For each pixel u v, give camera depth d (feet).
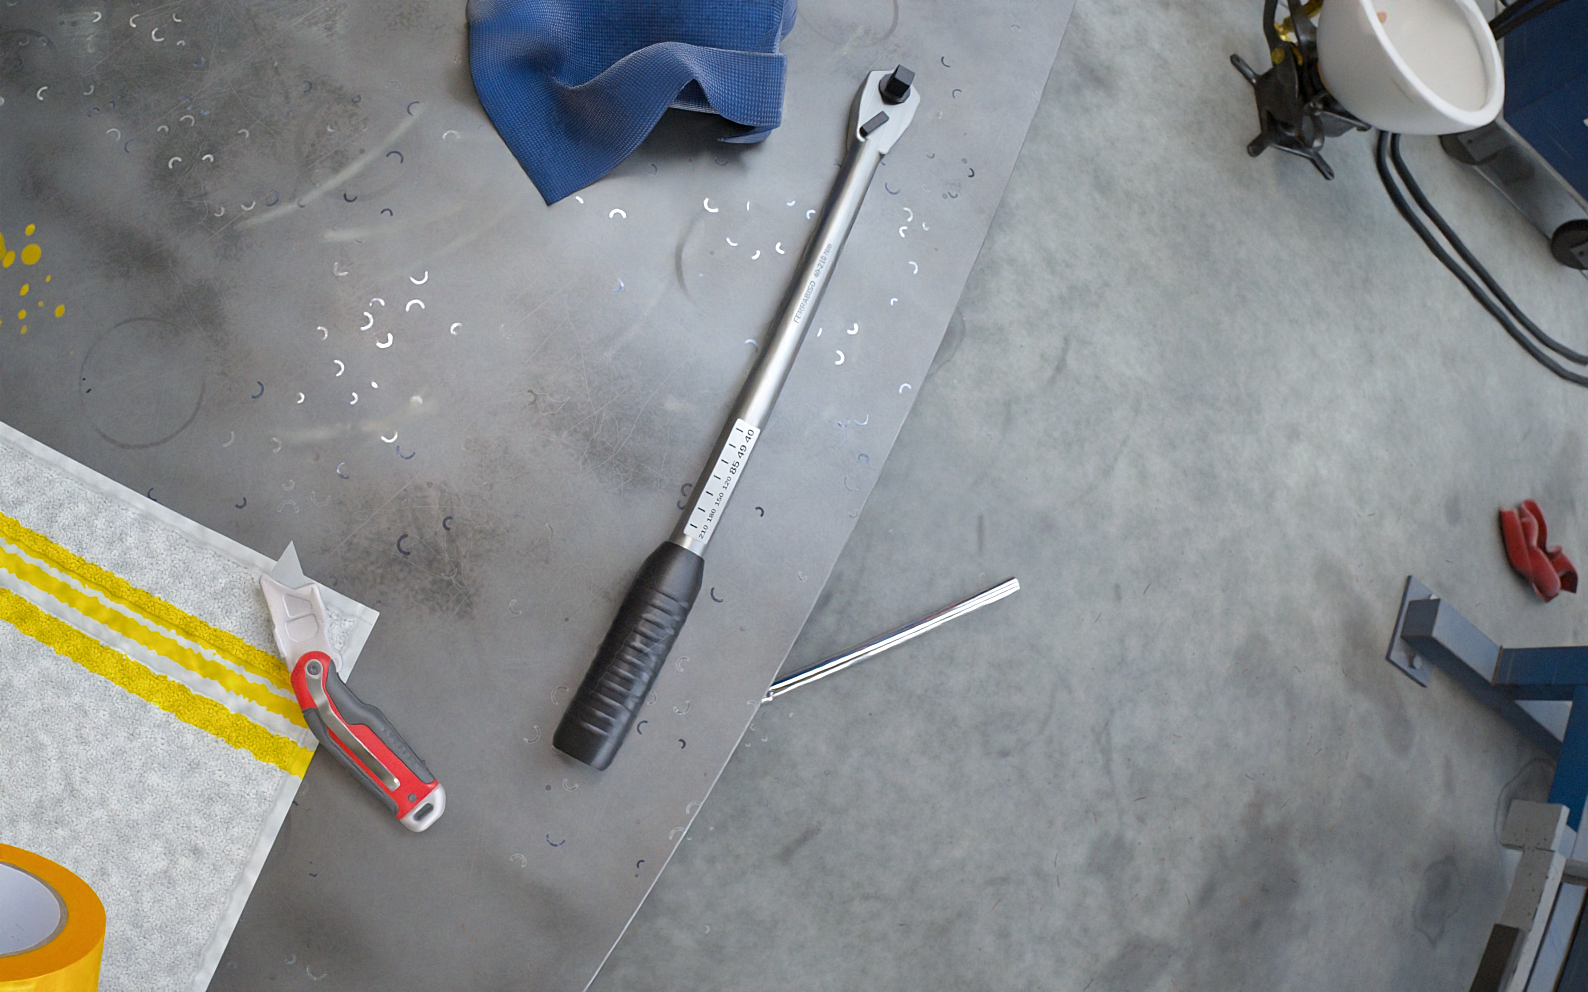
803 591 1.723
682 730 1.658
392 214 1.873
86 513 1.704
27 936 1.134
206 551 1.696
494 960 1.549
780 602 1.717
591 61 1.909
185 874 1.554
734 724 1.662
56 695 1.620
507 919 1.568
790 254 1.880
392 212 1.874
